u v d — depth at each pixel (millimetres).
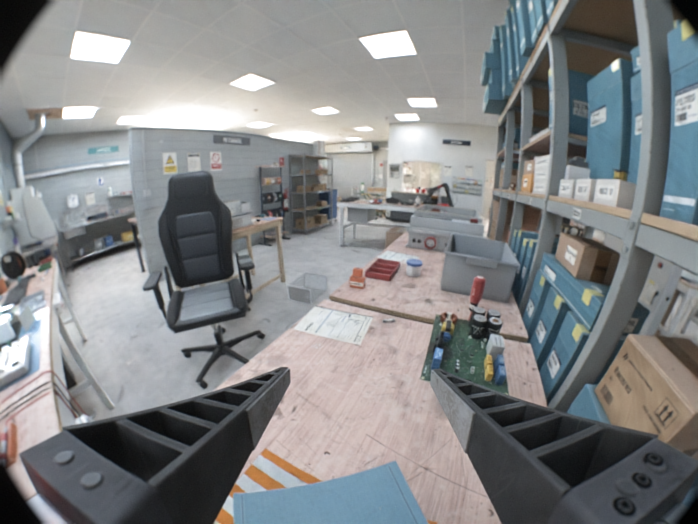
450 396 82
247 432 61
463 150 5643
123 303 2005
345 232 5399
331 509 177
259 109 4508
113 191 3677
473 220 1341
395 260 1264
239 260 1408
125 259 3445
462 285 881
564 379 413
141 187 2146
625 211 261
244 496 176
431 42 1939
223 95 3310
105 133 3071
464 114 4549
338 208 9421
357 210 4138
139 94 2246
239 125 5697
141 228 2261
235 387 78
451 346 470
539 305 676
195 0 952
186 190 1286
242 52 2028
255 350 1641
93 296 2031
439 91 3447
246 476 265
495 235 1691
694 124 90
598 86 381
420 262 1050
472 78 2689
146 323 1748
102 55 1049
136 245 2733
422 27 1670
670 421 106
